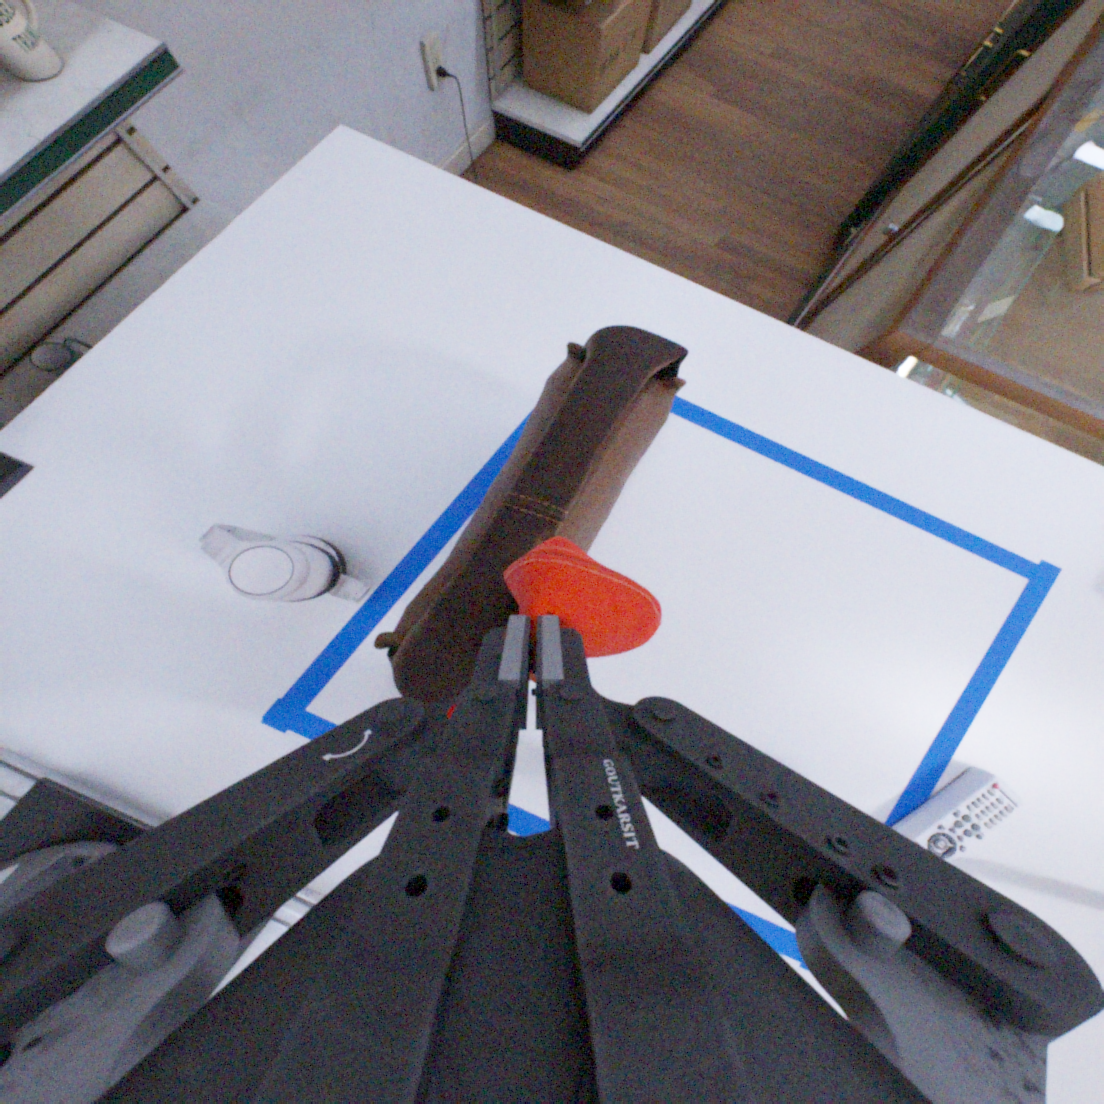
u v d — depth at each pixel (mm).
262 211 504
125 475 451
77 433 454
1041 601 492
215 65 835
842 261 1243
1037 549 501
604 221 1560
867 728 460
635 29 1376
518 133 1527
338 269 499
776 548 482
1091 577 500
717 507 485
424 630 225
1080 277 487
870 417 513
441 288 504
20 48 528
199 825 55
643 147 1616
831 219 1620
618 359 258
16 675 418
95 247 852
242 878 54
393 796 77
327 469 465
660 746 73
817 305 1145
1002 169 554
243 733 422
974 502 505
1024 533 503
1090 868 452
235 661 431
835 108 1697
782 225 1604
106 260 880
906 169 1272
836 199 1635
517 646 105
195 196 935
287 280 494
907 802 451
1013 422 1542
